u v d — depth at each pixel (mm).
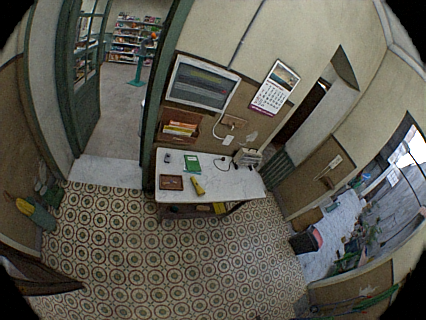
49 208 832
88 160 1483
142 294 836
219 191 1089
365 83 903
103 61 3425
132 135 2110
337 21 428
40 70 378
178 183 983
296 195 2091
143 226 1338
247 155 1265
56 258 571
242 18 528
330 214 2989
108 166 1589
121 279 852
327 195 1576
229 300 1059
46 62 408
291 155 2148
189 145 1221
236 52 683
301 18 495
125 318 556
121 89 2863
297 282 1387
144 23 3322
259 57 733
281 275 1439
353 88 1105
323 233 2351
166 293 938
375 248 1212
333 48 639
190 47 632
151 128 980
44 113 616
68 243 774
